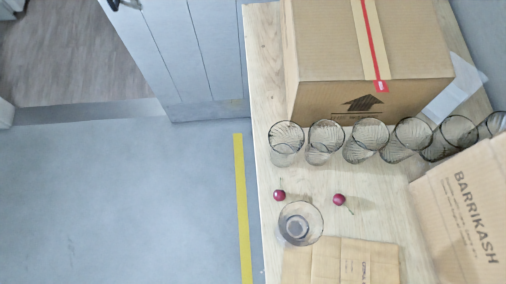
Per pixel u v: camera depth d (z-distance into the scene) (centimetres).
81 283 147.3
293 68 63.2
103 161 169.2
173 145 172.1
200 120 175.8
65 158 170.1
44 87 186.6
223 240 153.5
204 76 136.2
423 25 61.4
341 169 72.6
